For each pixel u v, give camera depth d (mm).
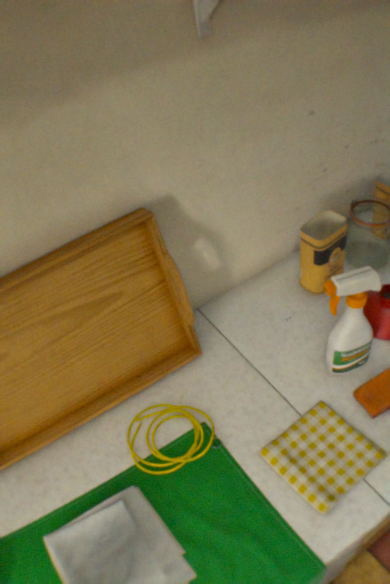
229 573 611
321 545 621
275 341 911
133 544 651
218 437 782
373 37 852
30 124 608
